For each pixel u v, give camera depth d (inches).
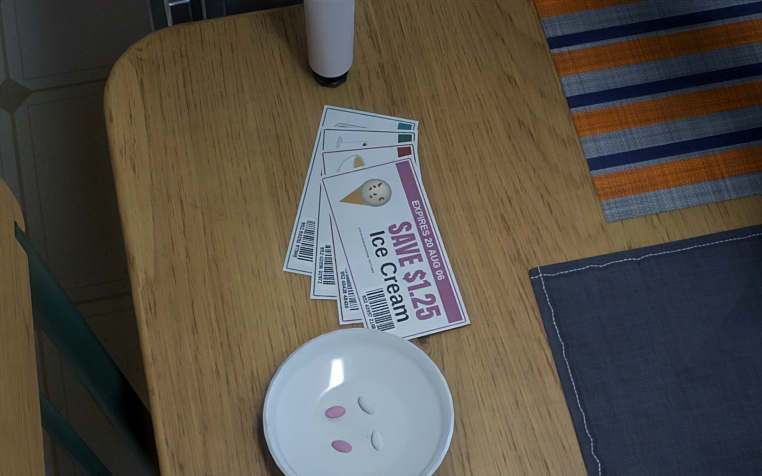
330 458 35.56
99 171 73.87
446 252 38.52
